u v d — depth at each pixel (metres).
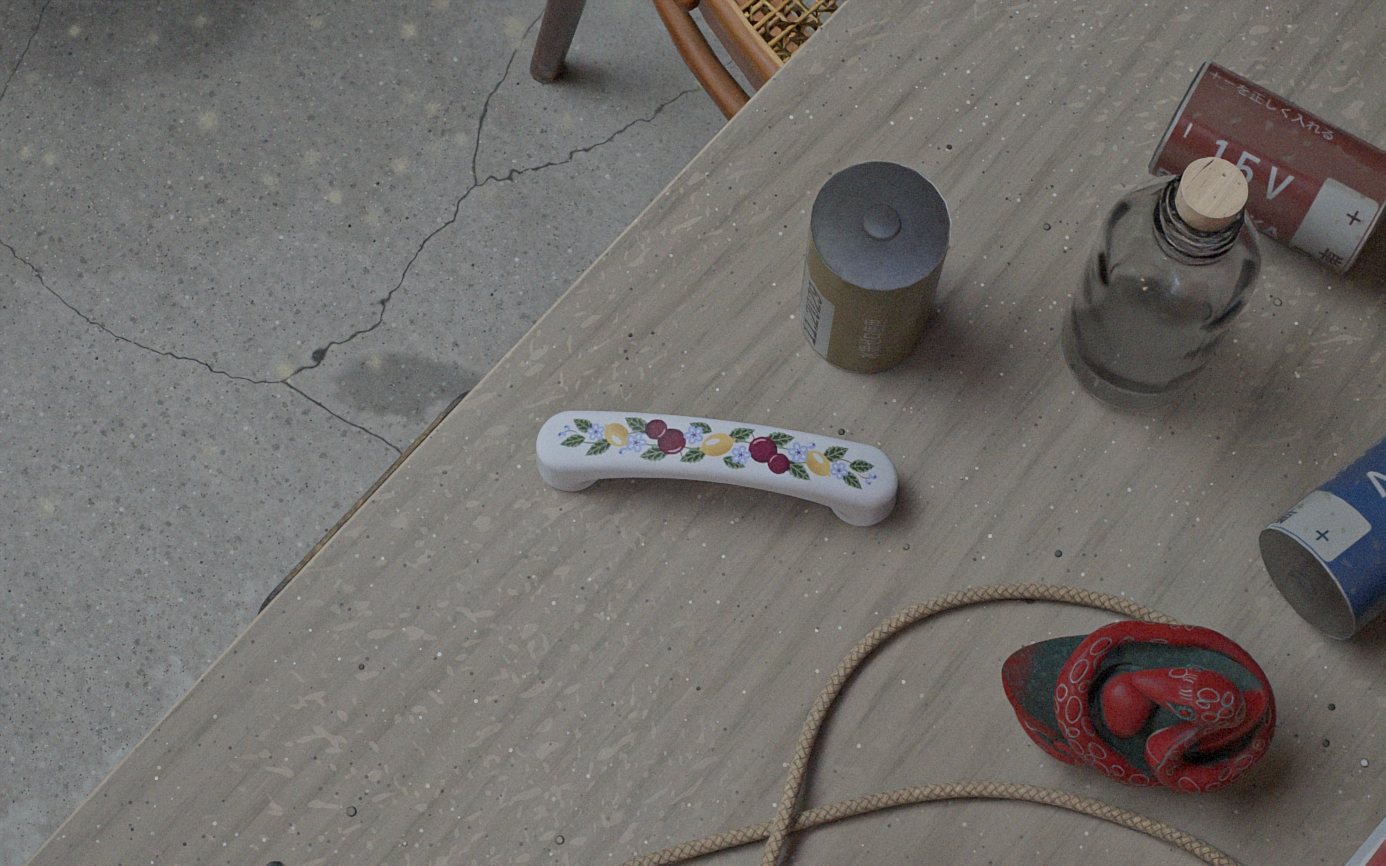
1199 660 0.516
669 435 0.543
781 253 0.586
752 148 0.596
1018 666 0.516
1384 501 0.528
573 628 0.554
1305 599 0.538
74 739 1.351
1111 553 0.559
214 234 1.459
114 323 1.439
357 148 1.479
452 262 1.452
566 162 1.475
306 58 1.501
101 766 1.346
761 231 0.588
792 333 0.579
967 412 0.572
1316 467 0.566
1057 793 0.535
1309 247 0.566
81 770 1.345
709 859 0.535
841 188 0.526
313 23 1.510
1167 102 0.600
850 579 0.558
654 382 0.575
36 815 1.336
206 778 0.542
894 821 0.538
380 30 1.507
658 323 0.580
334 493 1.401
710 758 0.543
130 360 1.431
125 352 1.433
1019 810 0.539
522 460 0.568
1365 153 0.559
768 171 0.594
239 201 1.467
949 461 0.567
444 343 1.434
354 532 0.562
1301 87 0.602
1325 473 0.566
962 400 0.573
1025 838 0.536
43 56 1.503
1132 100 0.600
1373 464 0.536
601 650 0.552
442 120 1.485
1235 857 0.535
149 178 1.473
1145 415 0.571
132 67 1.500
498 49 1.502
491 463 0.568
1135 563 0.559
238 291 1.446
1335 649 0.551
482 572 0.559
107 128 1.485
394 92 1.492
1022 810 0.539
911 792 0.536
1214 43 0.606
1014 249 0.586
